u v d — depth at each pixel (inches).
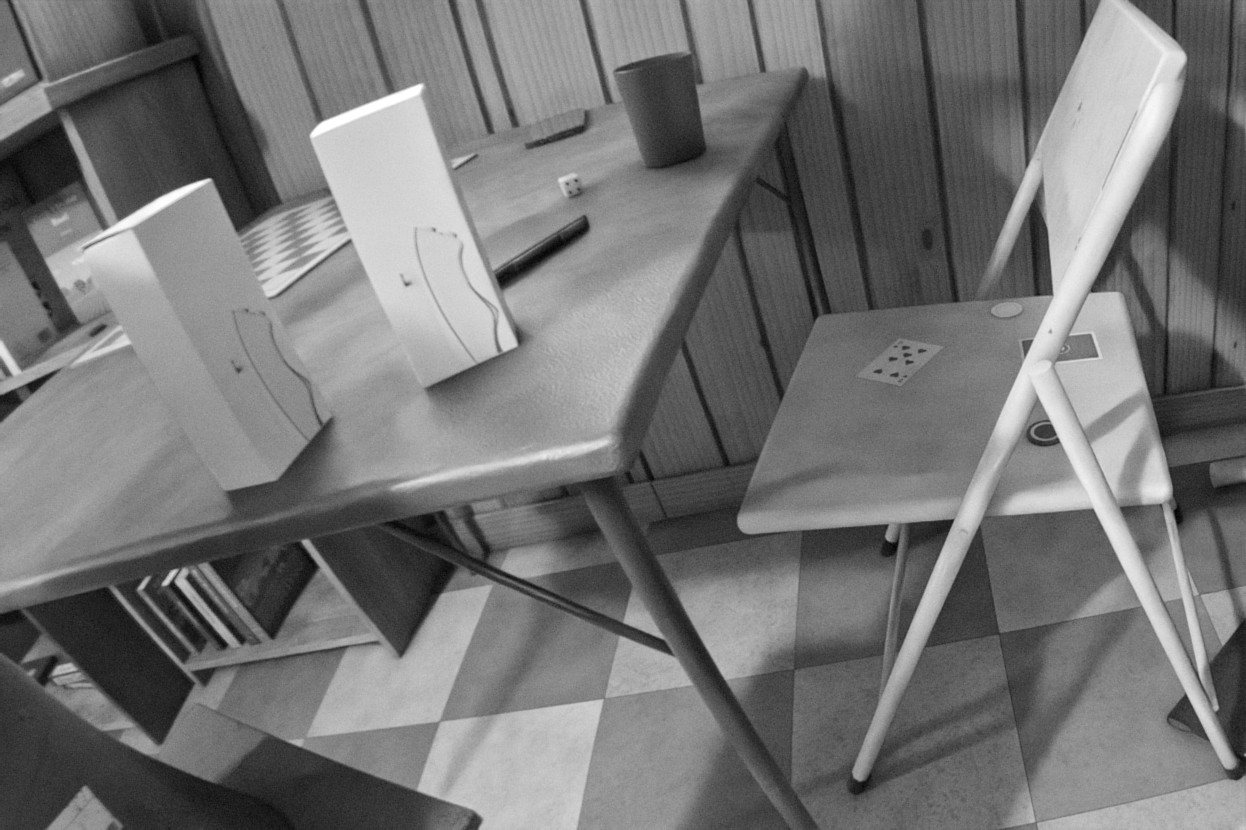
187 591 34.11
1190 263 50.38
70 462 11.50
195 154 25.43
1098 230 20.03
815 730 39.40
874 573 48.19
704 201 19.56
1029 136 42.84
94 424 12.94
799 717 39.99
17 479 11.06
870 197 42.54
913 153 41.58
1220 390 57.13
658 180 21.68
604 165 24.02
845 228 43.33
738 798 36.13
